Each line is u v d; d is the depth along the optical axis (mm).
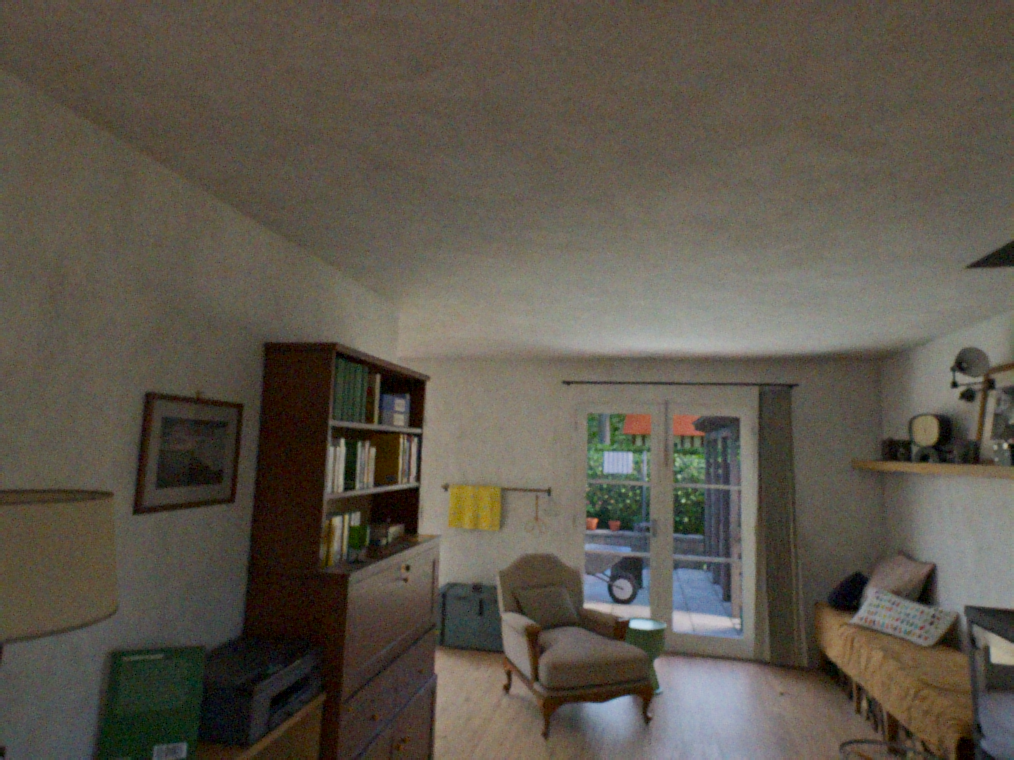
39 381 1617
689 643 5496
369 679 2715
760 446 5493
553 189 2084
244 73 1496
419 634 3124
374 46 1375
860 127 1653
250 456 2463
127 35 1380
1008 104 1542
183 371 2104
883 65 1397
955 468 3655
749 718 4220
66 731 1715
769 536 5364
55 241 1657
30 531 1204
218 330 2272
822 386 5521
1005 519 3617
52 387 1651
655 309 3772
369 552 2825
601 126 1675
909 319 3849
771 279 3066
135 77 1535
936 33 1294
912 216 2240
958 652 4009
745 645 5413
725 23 1271
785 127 1659
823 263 2795
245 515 2438
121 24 1345
